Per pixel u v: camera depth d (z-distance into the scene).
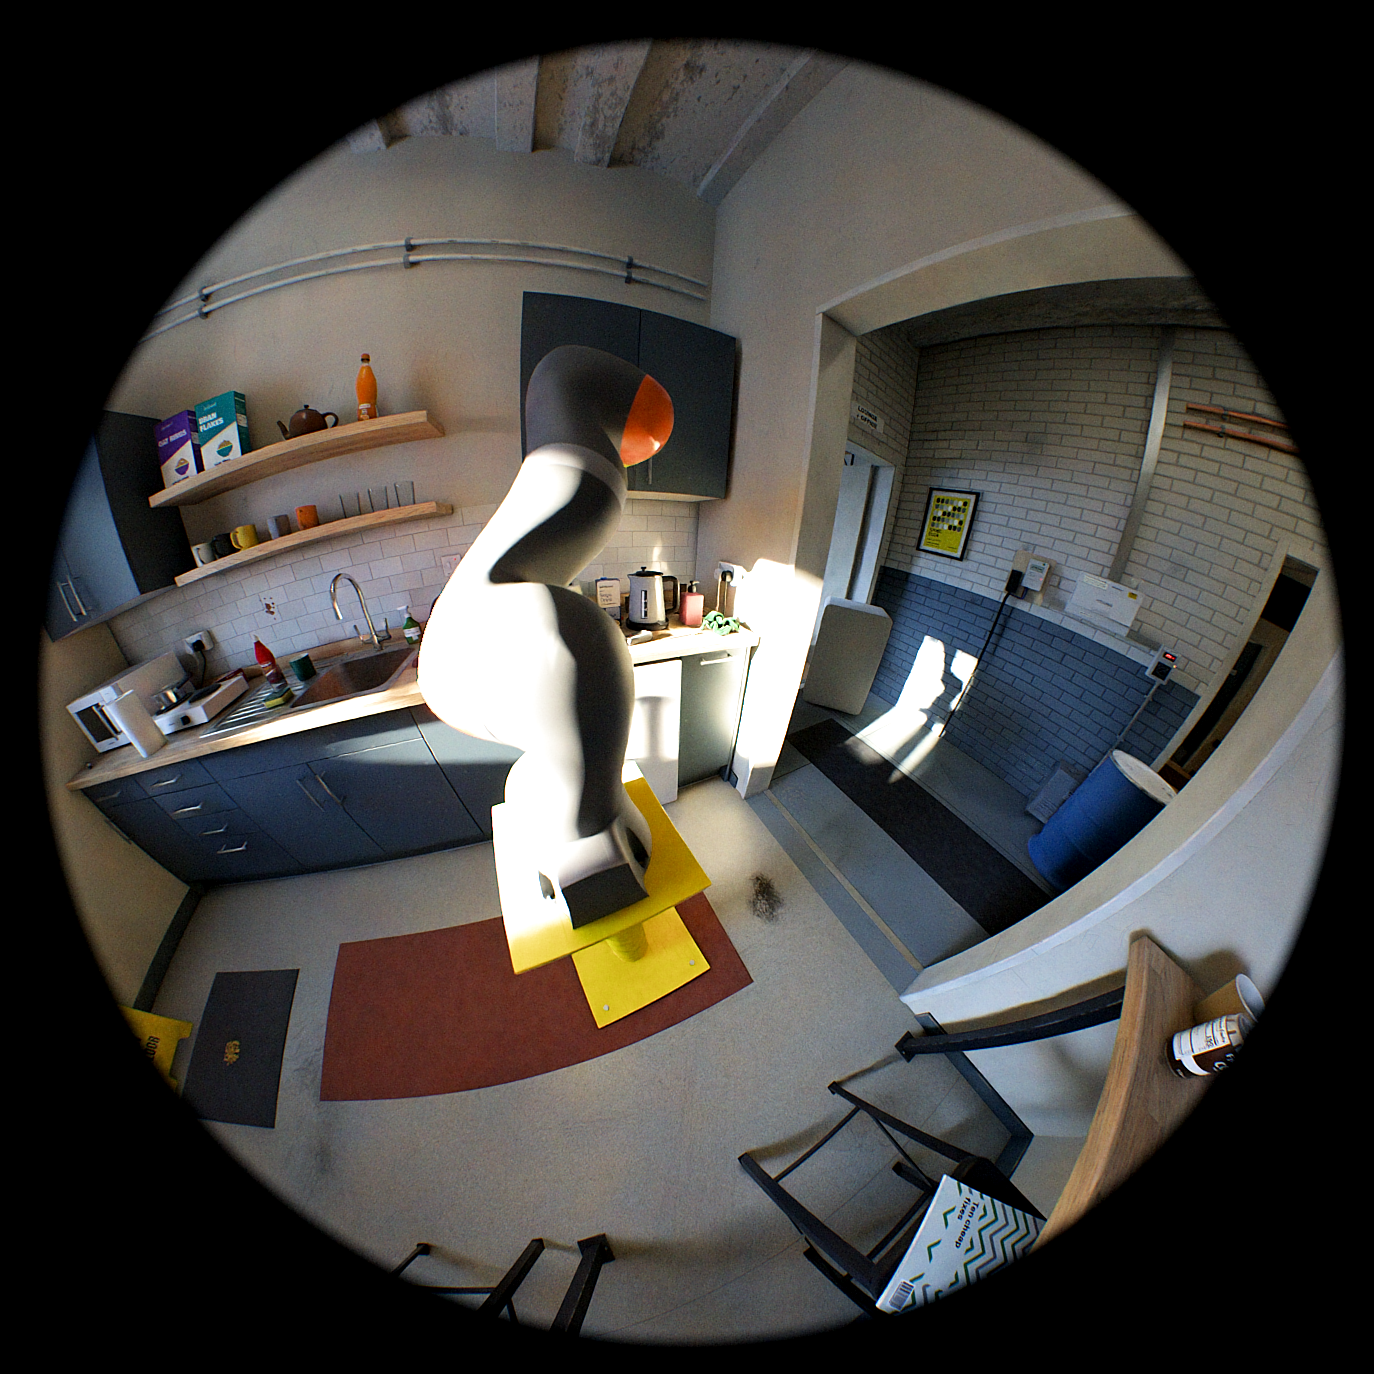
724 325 0.814
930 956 0.789
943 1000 0.536
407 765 0.786
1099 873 0.300
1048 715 1.297
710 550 1.385
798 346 0.604
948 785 1.615
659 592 1.100
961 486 1.486
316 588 0.734
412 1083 0.334
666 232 0.549
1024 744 1.462
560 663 0.216
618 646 0.265
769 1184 0.210
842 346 0.556
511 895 0.376
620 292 0.683
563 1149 0.311
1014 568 1.337
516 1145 0.290
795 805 1.525
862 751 1.916
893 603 2.292
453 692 0.209
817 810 1.493
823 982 0.779
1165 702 0.626
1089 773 1.049
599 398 0.282
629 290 0.688
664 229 0.537
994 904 0.902
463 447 0.811
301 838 0.640
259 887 0.575
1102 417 0.547
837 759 1.844
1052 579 1.140
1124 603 0.745
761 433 0.876
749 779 1.462
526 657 0.206
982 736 1.756
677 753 1.303
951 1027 0.489
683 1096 0.483
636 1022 0.669
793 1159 0.307
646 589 1.067
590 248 0.521
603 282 0.635
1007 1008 0.359
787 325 0.595
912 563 2.033
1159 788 0.522
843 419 0.698
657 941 0.910
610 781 0.319
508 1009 0.631
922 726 2.210
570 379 0.248
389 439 0.617
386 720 0.691
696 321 0.856
